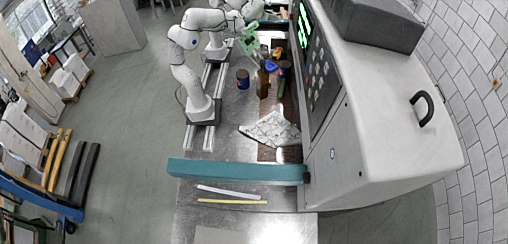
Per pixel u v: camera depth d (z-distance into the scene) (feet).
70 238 3.966
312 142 1.982
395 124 0.957
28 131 4.544
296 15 2.786
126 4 7.178
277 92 3.524
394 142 0.894
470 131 3.167
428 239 3.843
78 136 6.579
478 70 2.546
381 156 0.856
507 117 1.355
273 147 2.998
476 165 2.709
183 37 1.961
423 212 4.475
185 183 2.738
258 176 2.058
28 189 2.451
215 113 3.229
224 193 2.645
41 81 5.301
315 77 1.833
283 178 2.037
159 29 10.945
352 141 1.032
